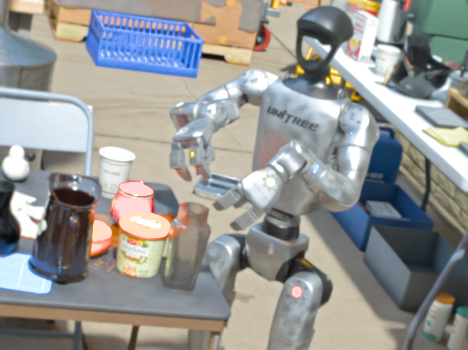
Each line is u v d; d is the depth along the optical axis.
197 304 2.597
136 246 2.634
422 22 4.933
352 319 4.406
